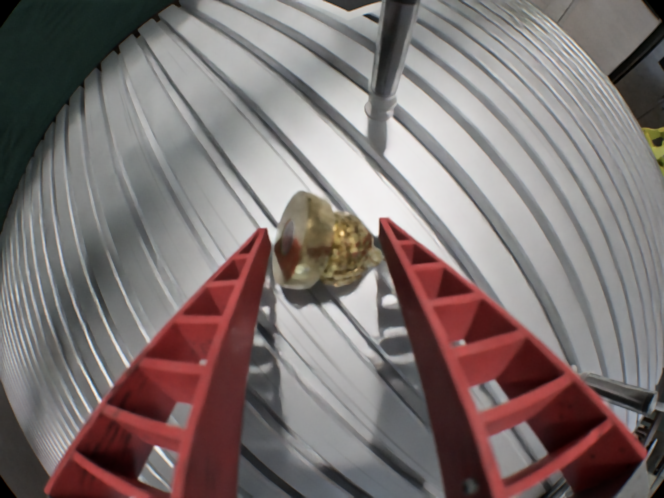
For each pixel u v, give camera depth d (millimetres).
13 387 109
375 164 140
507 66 140
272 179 127
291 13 146
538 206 123
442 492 103
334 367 116
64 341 119
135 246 126
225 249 124
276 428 116
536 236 120
